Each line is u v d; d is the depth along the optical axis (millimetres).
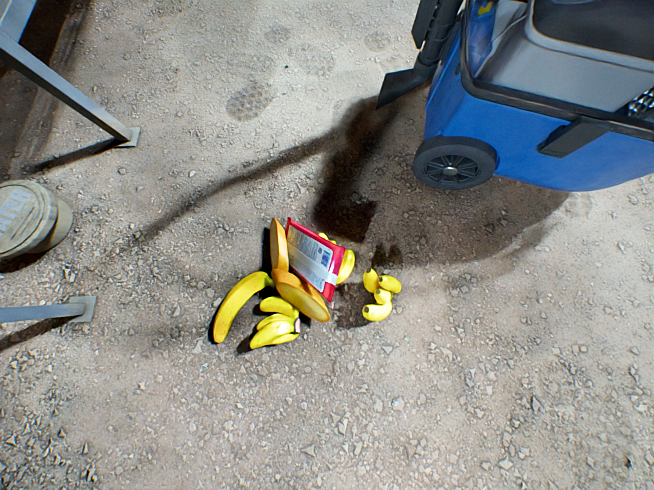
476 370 463
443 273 512
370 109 627
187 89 647
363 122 617
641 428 436
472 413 444
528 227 539
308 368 465
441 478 418
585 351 471
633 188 563
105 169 585
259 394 454
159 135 609
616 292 500
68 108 633
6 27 376
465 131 398
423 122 614
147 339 481
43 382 463
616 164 370
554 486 415
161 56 678
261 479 419
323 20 713
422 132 606
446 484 416
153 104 635
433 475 420
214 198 562
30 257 528
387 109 626
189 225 545
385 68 663
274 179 574
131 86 651
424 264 518
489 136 392
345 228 541
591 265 515
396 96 548
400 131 608
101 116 525
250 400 451
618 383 456
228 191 566
